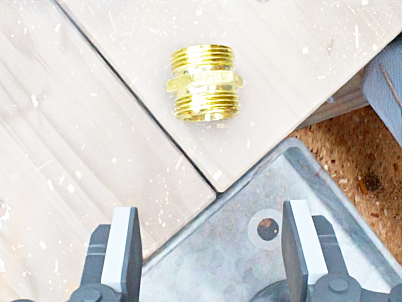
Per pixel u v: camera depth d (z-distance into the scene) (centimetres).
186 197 29.4
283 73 31.0
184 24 30.1
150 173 29.1
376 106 45.1
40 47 28.5
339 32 32.0
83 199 28.3
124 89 29.2
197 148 29.7
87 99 28.8
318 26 31.7
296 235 15.6
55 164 28.2
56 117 28.4
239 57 30.6
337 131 118.7
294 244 15.5
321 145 118.0
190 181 29.5
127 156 28.9
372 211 119.1
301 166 77.5
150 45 29.7
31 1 28.6
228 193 71.4
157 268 75.5
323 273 14.2
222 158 29.9
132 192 28.8
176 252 76.2
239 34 30.7
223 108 26.7
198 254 76.7
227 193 71.5
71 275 27.8
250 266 78.0
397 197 121.0
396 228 119.8
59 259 27.8
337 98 67.7
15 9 28.4
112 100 29.0
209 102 26.6
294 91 31.1
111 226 16.3
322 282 13.7
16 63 28.2
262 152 30.4
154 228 28.9
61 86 28.6
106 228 16.9
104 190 28.6
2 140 27.7
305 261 14.6
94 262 15.5
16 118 28.0
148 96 29.4
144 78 29.5
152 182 29.1
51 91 28.4
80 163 28.4
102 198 28.5
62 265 27.8
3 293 27.0
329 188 74.6
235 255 77.7
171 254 76.0
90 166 28.5
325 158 118.3
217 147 29.9
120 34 29.4
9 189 27.6
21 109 28.1
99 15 29.3
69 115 28.5
